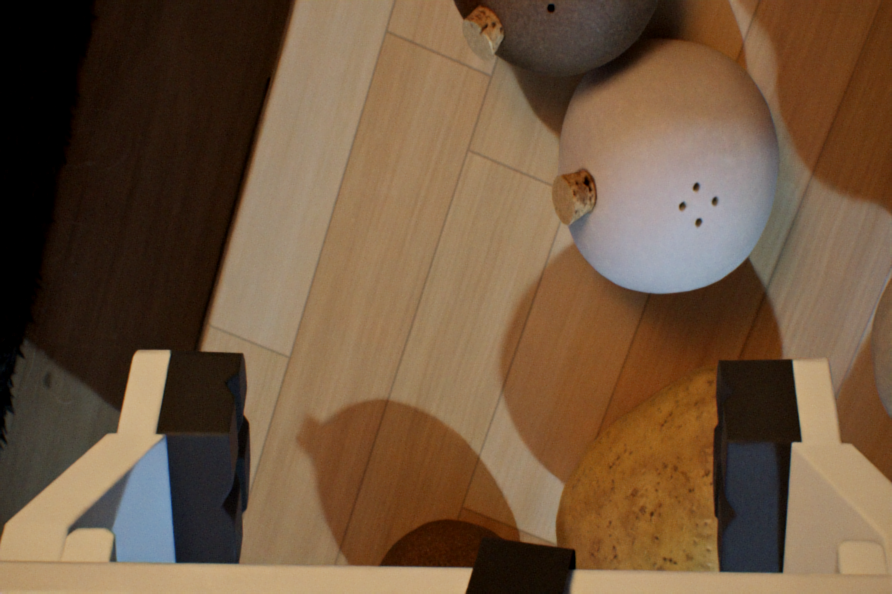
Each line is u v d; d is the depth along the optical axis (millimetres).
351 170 824
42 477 2027
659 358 853
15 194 1882
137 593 251
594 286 841
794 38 794
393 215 831
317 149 821
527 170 821
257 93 1851
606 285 840
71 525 273
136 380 295
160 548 291
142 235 1914
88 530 272
